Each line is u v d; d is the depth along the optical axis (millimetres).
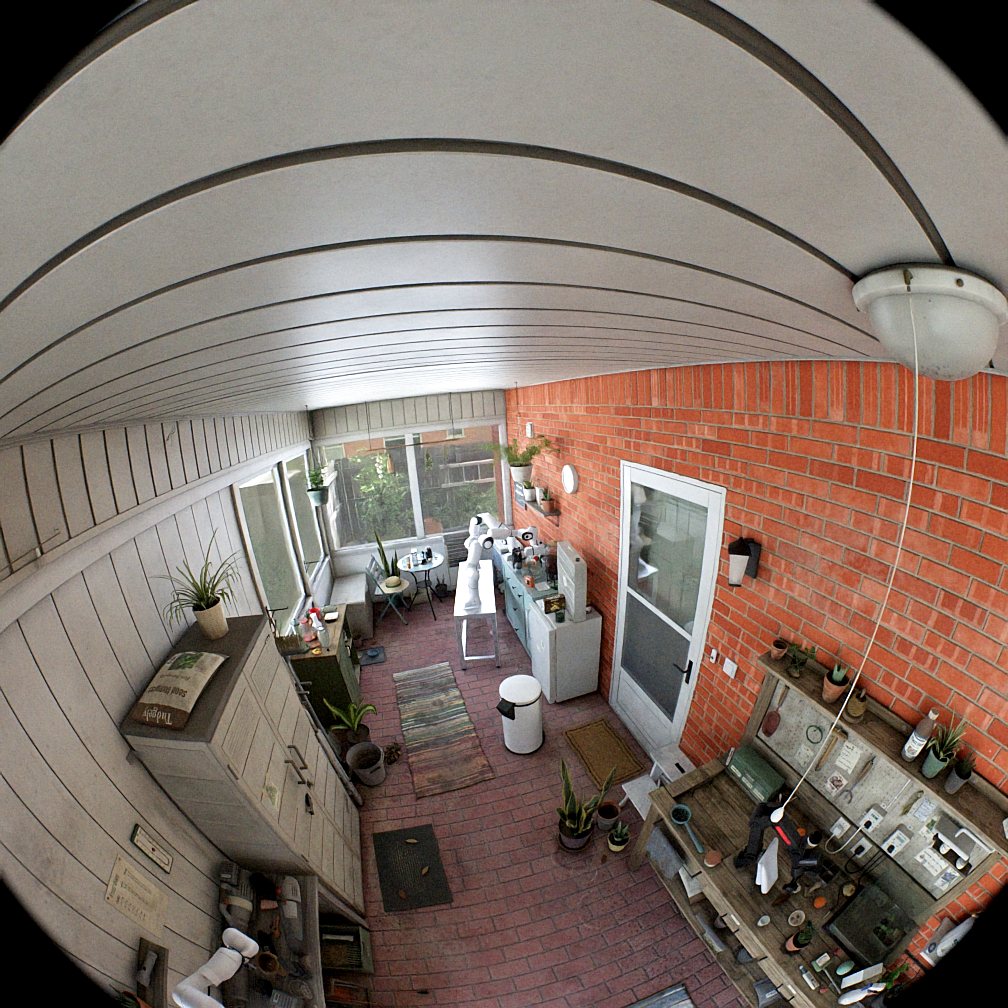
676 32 57
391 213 242
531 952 1074
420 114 128
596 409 2680
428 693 3335
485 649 4004
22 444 417
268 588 2673
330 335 649
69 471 644
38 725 327
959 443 514
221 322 397
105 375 390
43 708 375
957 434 517
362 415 4486
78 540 671
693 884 1164
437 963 996
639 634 2496
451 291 492
